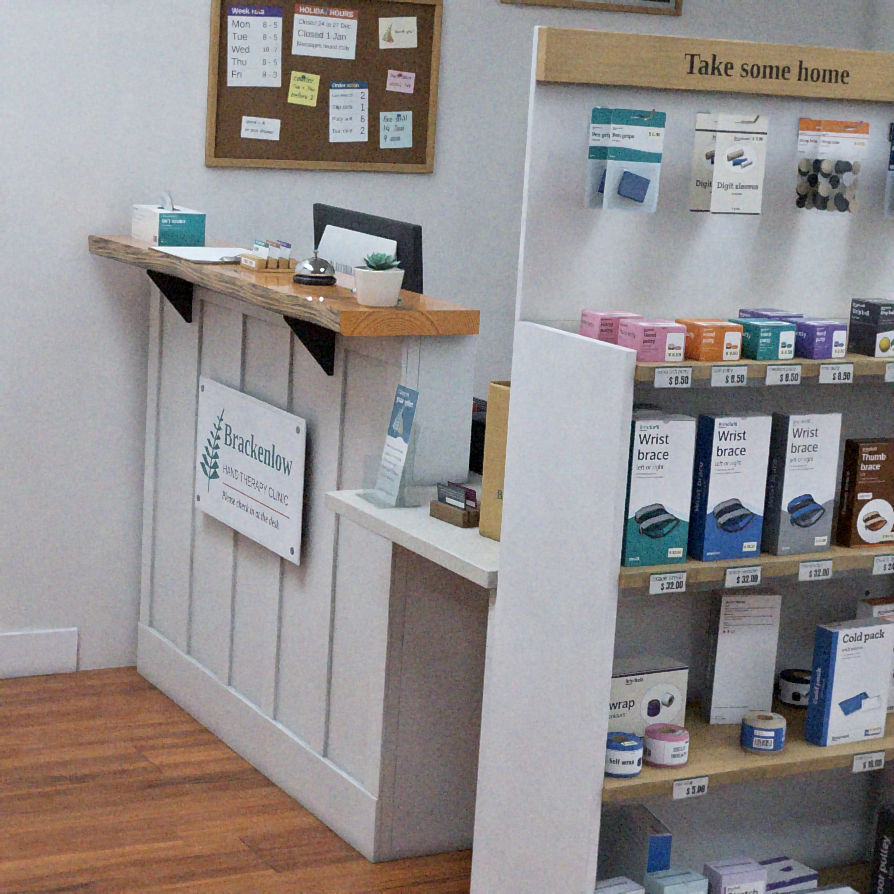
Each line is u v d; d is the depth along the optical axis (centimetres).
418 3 510.7
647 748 307.8
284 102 499.1
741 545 304.3
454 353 380.3
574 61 303.2
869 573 354.1
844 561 310.7
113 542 500.4
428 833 398.1
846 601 352.8
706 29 555.2
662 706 320.9
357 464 395.4
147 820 408.0
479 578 323.8
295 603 423.2
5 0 462.4
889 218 341.2
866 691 323.7
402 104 514.6
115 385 492.9
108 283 487.1
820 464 308.8
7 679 492.0
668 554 297.9
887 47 575.2
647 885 314.5
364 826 395.6
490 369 542.8
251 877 383.0
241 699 446.8
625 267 317.6
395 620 385.2
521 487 311.4
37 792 419.4
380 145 513.7
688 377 289.7
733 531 303.1
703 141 313.9
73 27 471.2
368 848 394.4
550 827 307.6
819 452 308.3
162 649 488.0
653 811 341.1
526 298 310.0
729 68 316.7
